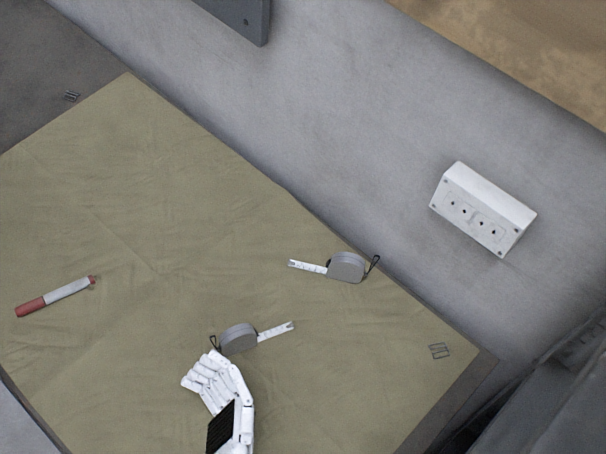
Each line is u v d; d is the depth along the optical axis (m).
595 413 0.503
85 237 1.089
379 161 0.941
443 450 1.197
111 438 0.915
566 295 0.830
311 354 0.983
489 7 0.632
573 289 0.813
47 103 1.248
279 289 1.041
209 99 1.202
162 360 0.977
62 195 1.134
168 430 0.922
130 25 1.248
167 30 1.154
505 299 0.928
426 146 0.846
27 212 1.115
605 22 0.558
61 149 1.188
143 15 1.184
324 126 0.986
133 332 0.996
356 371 0.970
